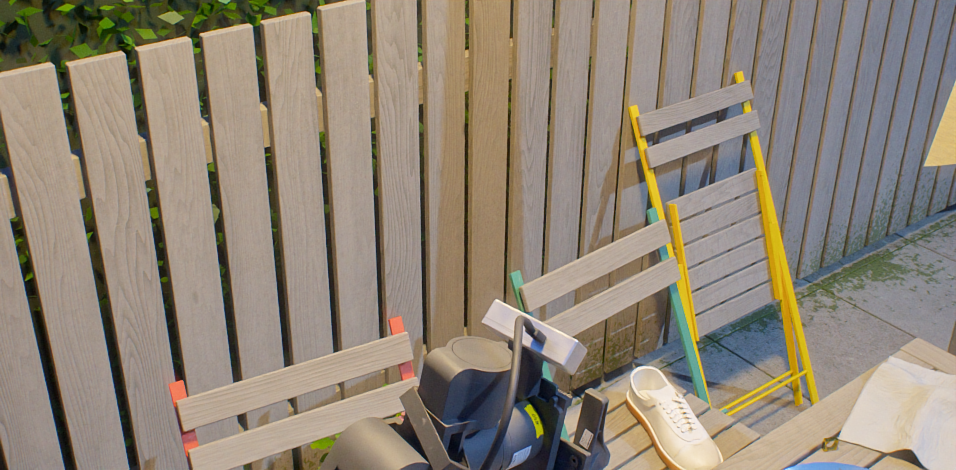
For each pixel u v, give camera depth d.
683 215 2.751
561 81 2.509
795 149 3.216
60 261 1.932
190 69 1.937
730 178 2.839
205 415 1.742
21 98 1.779
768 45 2.927
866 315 3.423
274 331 2.287
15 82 1.763
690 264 2.776
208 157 2.052
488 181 2.491
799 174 3.265
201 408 1.739
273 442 1.790
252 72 2.017
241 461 1.767
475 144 2.422
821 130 3.268
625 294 2.173
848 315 3.423
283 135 2.110
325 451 2.513
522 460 0.936
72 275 1.956
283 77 2.059
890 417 1.816
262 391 1.782
